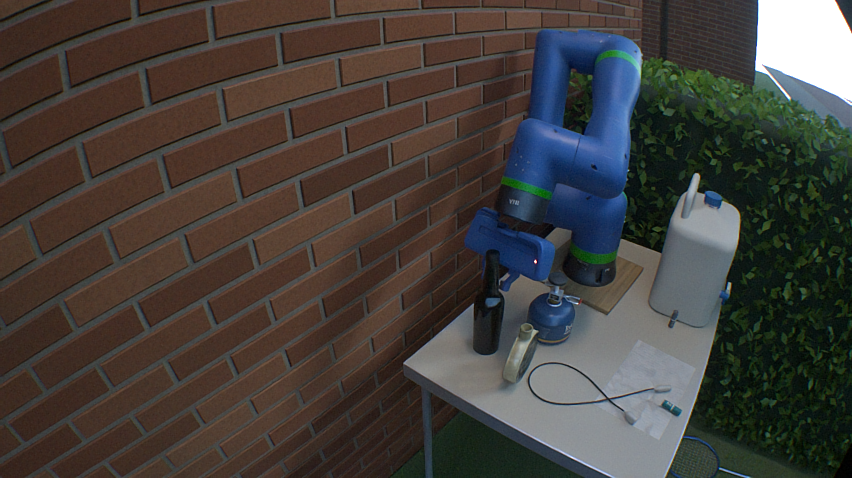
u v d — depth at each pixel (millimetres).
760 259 1057
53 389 446
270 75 604
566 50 994
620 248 1245
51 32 324
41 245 401
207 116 549
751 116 963
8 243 358
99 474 522
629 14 1806
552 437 721
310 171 732
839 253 814
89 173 439
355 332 959
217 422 722
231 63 547
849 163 727
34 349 411
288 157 683
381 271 959
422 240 1038
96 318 495
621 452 665
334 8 645
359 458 1155
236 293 684
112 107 434
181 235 580
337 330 910
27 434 401
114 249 498
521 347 804
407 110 858
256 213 670
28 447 403
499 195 822
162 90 481
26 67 315
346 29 675
